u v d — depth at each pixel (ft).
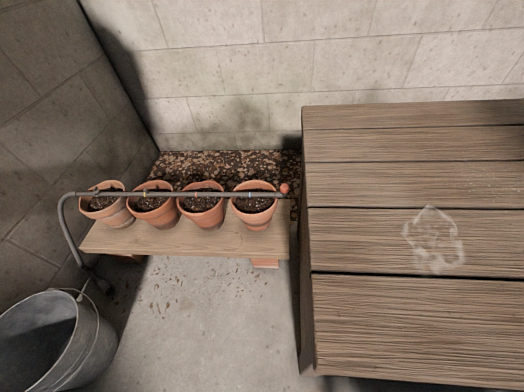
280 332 2.394
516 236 0.966
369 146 1.410
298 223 2.792
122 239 2.622
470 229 1.002
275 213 2.702
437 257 0.933
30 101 2.297
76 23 2.782
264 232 2.545
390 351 0.744
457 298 0.830
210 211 2.216
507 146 1.322
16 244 2.192
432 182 1.189
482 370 0.697
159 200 2.475
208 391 2.128
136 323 2.552
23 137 2.240
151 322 2.547
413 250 0.959
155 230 2.669
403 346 0.750
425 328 0.778
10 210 2.142
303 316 1.953
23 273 2.253
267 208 2.282
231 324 2.476
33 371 2.105
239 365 2.238
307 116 1.678
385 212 1.091
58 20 2.566
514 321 0.772
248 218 2.183
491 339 0.745
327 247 0.996
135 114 3.866
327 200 1.163
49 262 2.498
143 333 2.482
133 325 2.541
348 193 1.182
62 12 2.610
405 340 0.760
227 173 4.007
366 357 0.739
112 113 3.364
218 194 2.274
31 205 2.317
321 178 1.265
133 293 2.772
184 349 2.358
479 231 0.993
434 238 0.987
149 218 2.314
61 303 2.209
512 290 0.834
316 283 0.901
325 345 0.767
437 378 0.694
